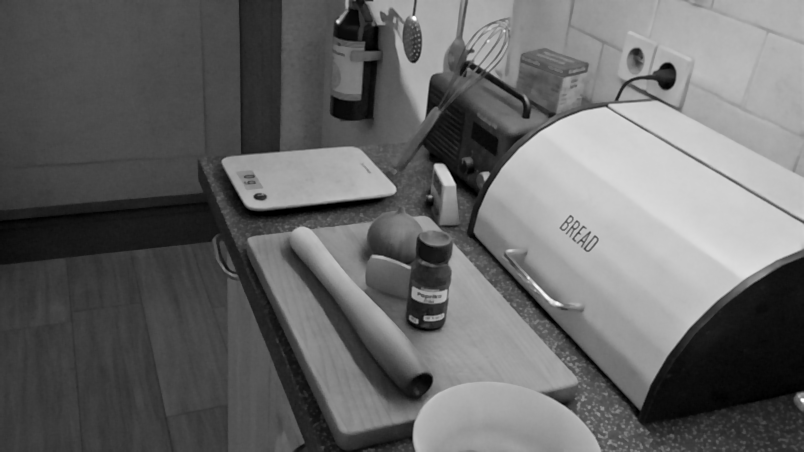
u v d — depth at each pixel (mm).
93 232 2784
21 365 2161
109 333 2305
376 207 1136
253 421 1268
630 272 827
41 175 2766
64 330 2303
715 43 1070
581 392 817
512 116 1117
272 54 2538
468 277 949
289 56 2574
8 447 1910
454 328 856
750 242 778
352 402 741
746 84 1030
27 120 2660
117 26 2620
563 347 881
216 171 1196
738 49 1036
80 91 2675
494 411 713
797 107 965
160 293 2496
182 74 2766
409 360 745
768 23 991
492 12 1591
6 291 2446
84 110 2708
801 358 821
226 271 1108
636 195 882
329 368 781
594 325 848
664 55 1146
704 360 766
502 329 862
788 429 798
